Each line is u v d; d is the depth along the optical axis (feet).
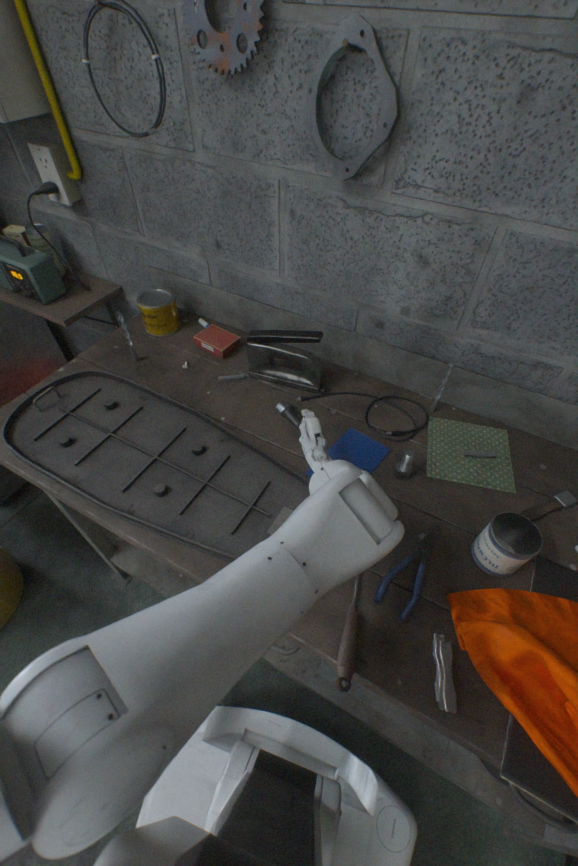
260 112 2.207
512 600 1.964
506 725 1.667
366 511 1.378
